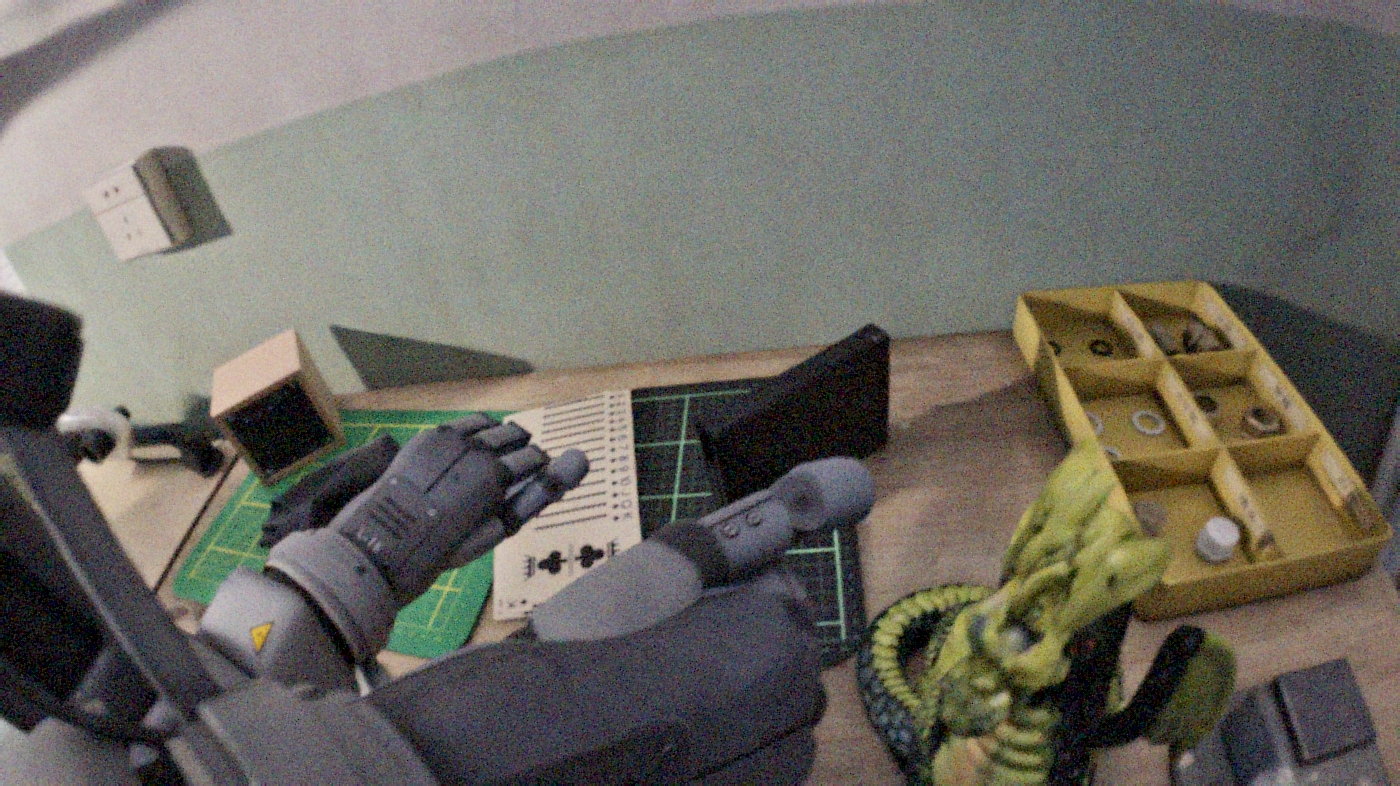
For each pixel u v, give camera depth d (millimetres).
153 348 593
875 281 509
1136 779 261
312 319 561
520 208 484
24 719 131
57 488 67
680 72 412
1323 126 374
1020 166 436
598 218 487
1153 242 462
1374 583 292
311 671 230
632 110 431
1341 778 186
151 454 641
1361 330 488
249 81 412
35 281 536
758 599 129
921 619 326
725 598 129
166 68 399
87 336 586
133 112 420
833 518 157
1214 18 343
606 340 562
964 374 493
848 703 324
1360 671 259
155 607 76
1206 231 449
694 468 461
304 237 504
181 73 403
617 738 100
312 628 232
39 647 143
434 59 408
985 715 155
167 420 668
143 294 546
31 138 425
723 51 401
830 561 387
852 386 397
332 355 588
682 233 492
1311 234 435
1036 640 148
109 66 391
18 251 509
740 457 372
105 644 161
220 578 448
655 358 572
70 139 431
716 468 377
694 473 458
